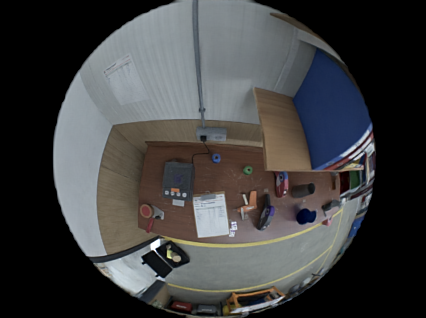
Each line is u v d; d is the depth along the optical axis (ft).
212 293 3.091
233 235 2.324
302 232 4.543
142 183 2.698
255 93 1.207
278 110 1.126
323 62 0.324
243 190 2.694
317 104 0.730
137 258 3.843
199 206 2.552
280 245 4.420
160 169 2.836
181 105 1.717
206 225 2.402
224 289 3.295
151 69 1.010
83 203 0.939
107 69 0.656
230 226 2.407
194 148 3.033
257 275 3.699
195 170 2.844
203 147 2.996
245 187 2.718
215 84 1.324
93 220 1.110
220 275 3.863
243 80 1.217
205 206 2.555
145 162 2.890
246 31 0.541
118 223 2.103
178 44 0.734
